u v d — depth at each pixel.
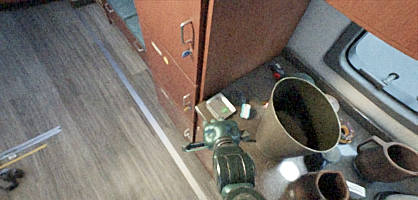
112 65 2.210
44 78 2.078
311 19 1.026
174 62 1.045
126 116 1.962
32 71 2.103
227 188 0.424
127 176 1.726
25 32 2.312
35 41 2.270
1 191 1.639
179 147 1.866
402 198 0.848
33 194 1.631
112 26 2.462
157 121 1.963
